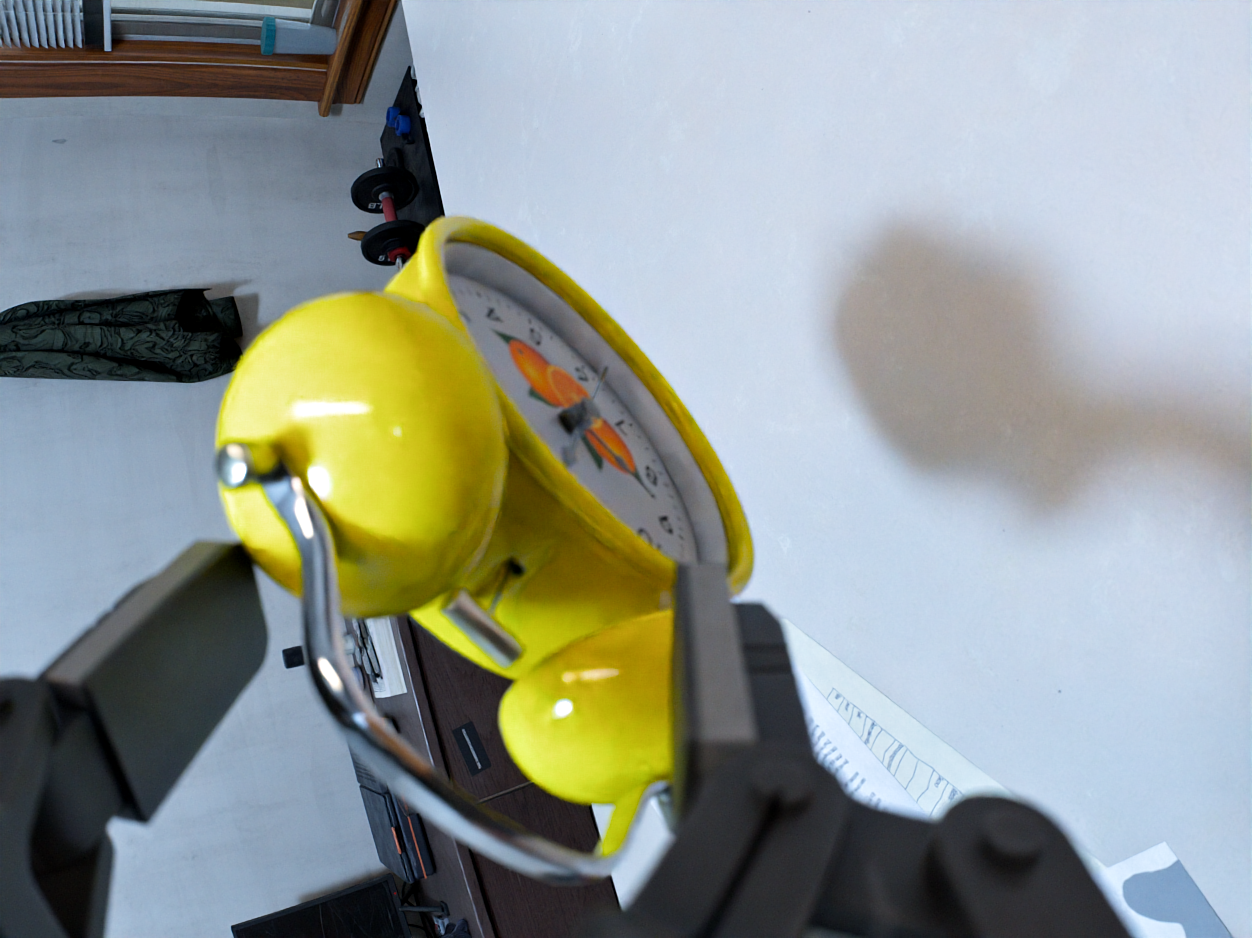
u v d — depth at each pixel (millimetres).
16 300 1381
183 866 1253
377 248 1671
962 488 297
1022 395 269
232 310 1577
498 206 614
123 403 1460
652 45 419
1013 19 243
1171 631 230
